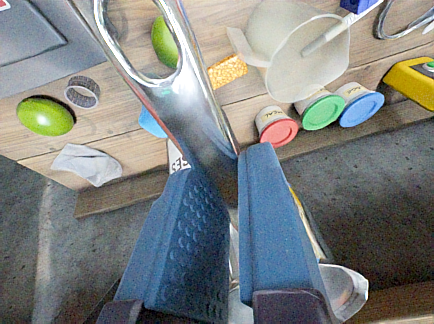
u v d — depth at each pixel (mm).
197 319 53
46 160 460
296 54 391
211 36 329
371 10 364
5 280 500
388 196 469
